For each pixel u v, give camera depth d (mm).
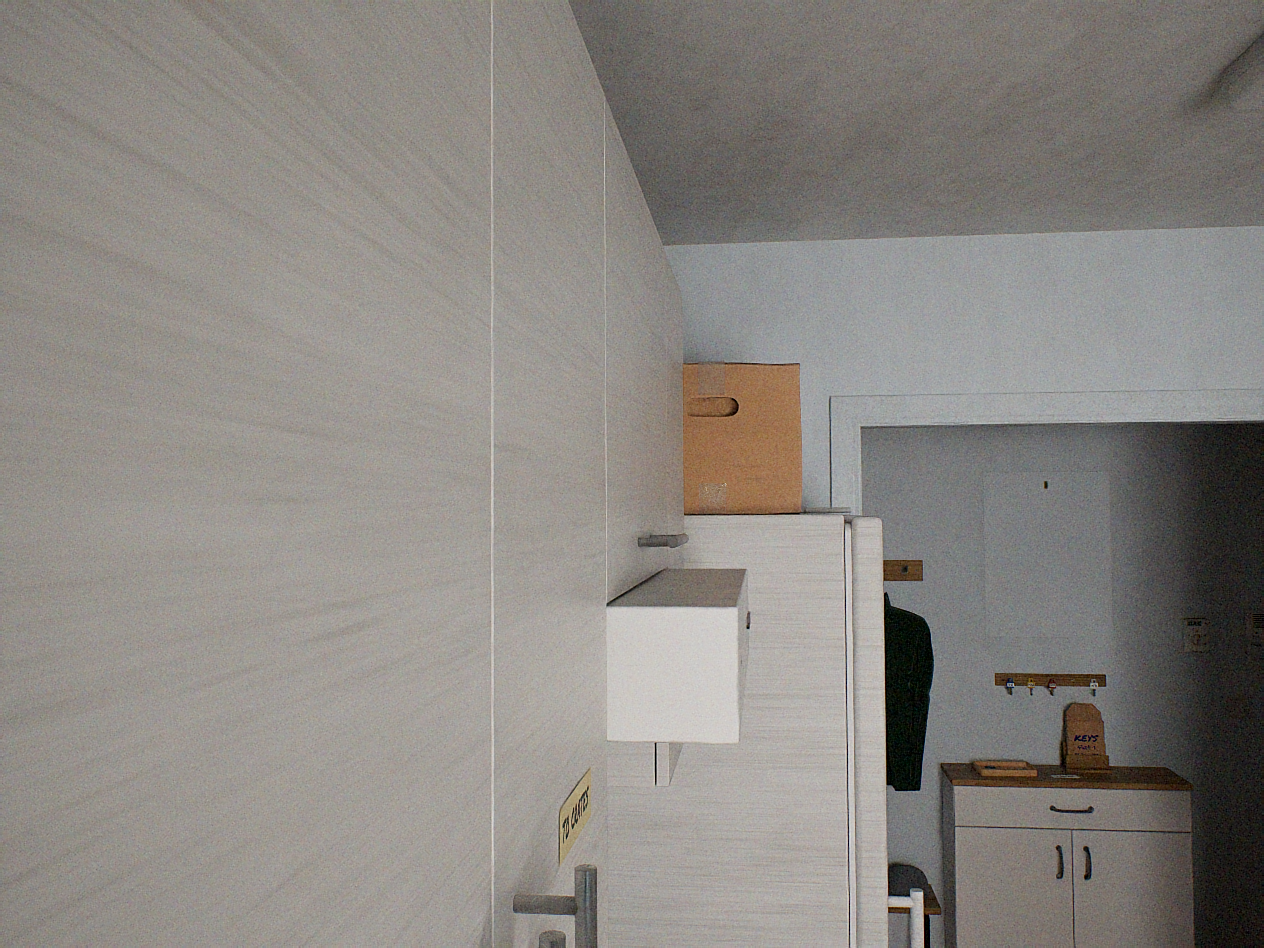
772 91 1774
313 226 334
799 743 1853
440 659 460
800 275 2767
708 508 1966
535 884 643
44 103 209
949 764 4185
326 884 339
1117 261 2680
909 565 4257
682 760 1874
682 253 2803
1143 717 4154
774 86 1753
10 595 198
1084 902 3898
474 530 516
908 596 4269
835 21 1520
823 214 2519
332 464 347
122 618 233
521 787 609
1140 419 2653
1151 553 4172
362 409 373
